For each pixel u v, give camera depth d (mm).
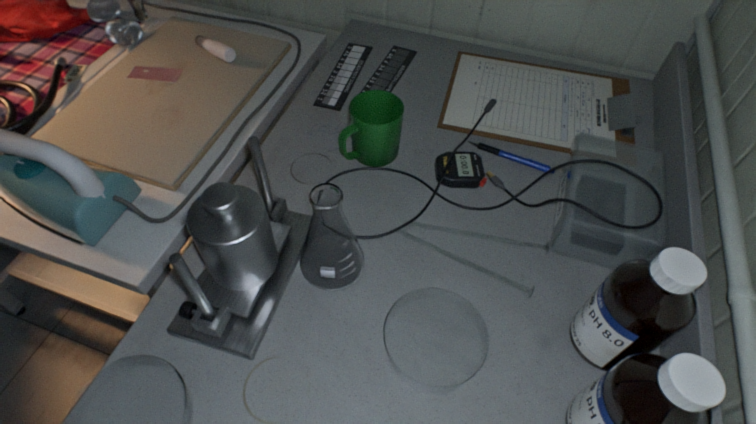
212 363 528
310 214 659
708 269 556
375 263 610
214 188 475
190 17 1066
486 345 543
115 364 526
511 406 502
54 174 666
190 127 817
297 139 752
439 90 832
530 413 498
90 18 1054
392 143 682
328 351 537
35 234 694
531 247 628
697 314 485
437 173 687
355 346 541
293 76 935
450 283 593
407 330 554
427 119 785
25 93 890
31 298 1508
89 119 827
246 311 531
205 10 1085
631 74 883
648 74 872
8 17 1009
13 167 674
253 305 540
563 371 526
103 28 1030
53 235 693
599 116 788
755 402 389
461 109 796
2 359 1385
